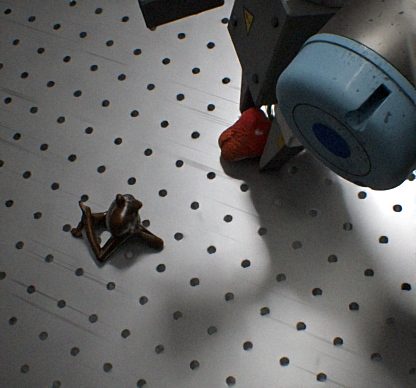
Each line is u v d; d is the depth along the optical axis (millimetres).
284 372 544
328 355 545
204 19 679
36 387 566
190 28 677
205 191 611
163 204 611
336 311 557
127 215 574
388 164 311
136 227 584
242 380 546
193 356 559
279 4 461
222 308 570
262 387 542
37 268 605
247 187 612
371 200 588
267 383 543
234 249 588
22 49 695
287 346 552
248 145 591
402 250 568
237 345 557
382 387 530
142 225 609
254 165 614
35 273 603
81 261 602
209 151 625
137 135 640
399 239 572
